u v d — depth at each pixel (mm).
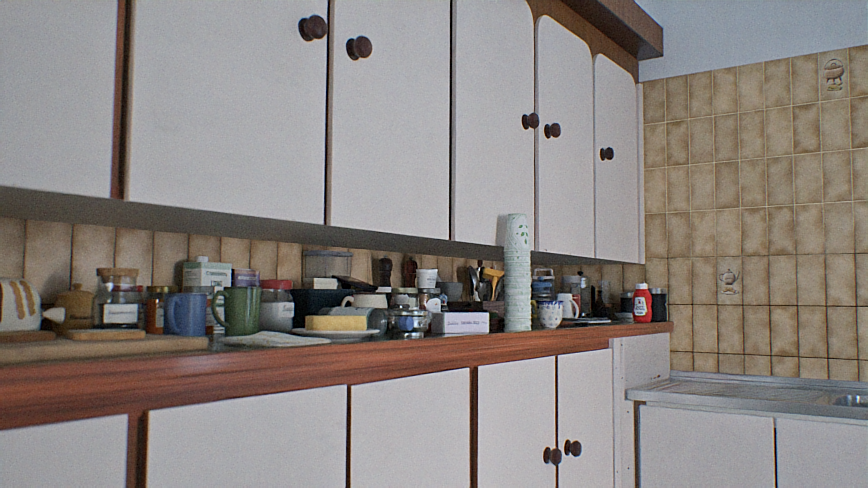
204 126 1327
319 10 1584
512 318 2088
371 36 1725
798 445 2351
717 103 3088
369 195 1699
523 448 2078
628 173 3087
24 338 1093
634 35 2973
